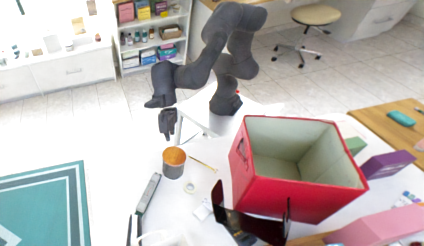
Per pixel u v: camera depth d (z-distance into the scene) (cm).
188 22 243.6
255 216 87.5
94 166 114.8
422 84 205.2
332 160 76.5
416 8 260.1
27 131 247.3
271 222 79.7
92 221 170.3
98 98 265.6
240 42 111.0
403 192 84.3
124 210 97.3
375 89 209.9
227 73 126.1
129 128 226.6
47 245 163.4
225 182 98.4
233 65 121.5
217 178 100.2
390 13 235.1
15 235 172.1
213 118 146.2
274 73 246.2
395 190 85.7
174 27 267.9
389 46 245.4
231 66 122.7
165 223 91.1
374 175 86.2
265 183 70.9
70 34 256.0
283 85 232.1
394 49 241.1
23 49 248.0
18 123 258.5
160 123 88.5
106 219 96.0
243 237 82.0
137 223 88.8
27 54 253.5
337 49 255.8
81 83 283.1
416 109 107.2
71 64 256.9
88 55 251.8
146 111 238.7
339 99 209.0
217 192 85.1
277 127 86.9
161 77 89.7
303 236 80.6
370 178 87.9
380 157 83.2
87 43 254.9
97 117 244.5
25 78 261.8
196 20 250.3
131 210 96.8
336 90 216.6
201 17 238.0
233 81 132.2
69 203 182.5
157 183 98.9
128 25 239.6
